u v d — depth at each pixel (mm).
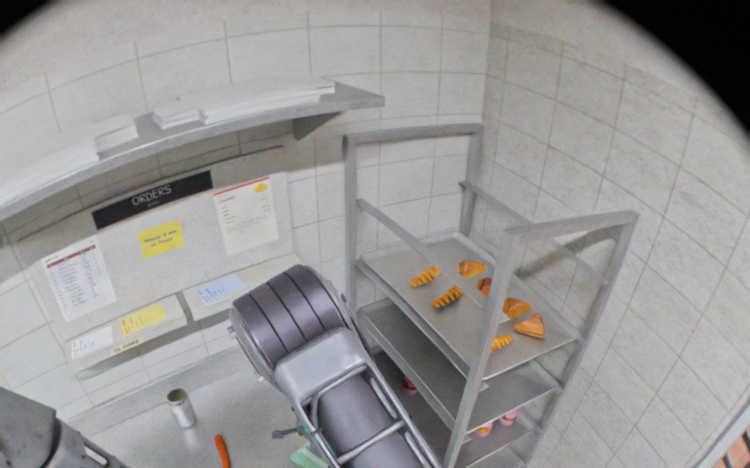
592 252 1077
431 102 1064
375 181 1228
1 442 399
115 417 1419
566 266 1195
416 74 972
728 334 766
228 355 1469
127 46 635
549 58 798
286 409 1449
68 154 587
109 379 1326
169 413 1459
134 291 1135
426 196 1347
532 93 932
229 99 699
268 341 450
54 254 929
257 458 1353
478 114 1147
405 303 1294
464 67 989
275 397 1478
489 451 1527
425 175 1277
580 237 1090
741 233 611
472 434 1569
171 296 1200
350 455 453
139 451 1380
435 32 866
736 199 578
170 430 1421
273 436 1112
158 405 1480
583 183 976
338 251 1381
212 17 661
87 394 1321
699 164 621
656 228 838
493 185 1296
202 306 1165
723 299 742
